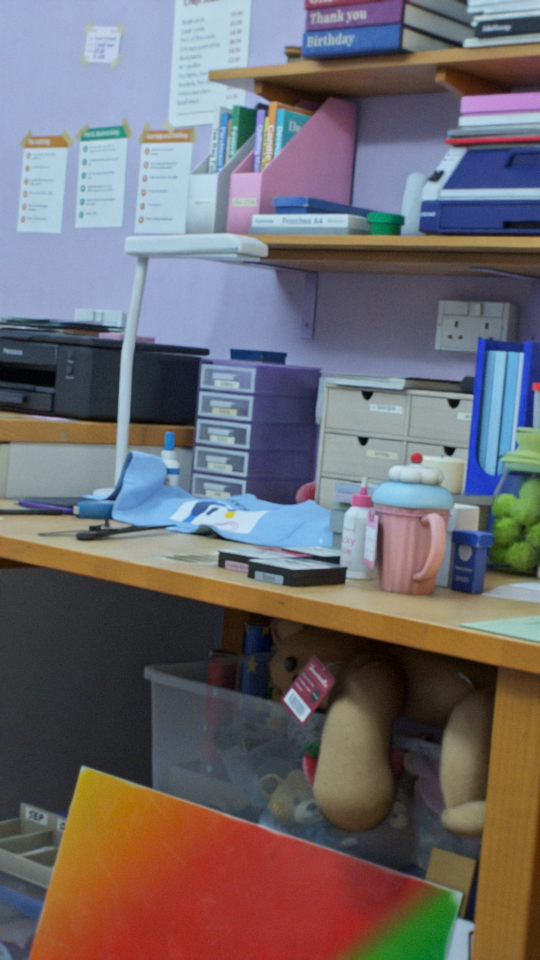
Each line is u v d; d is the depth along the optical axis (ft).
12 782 9.238
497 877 5.449
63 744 9.497
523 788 5.384
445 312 9.190
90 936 7.044
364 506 6.568
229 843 6.703
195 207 9.501
